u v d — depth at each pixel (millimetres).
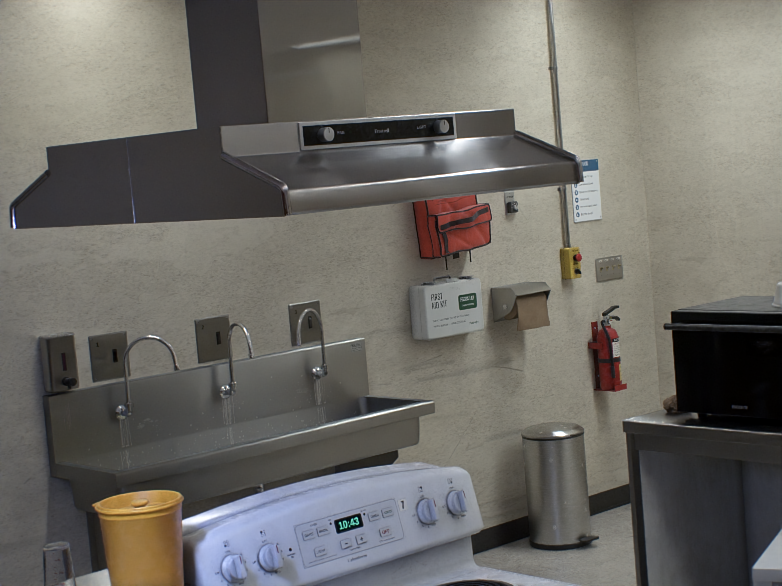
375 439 6272
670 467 5335
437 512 3364
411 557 3404
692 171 7817
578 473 7167
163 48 6061
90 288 5851
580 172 3165
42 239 5714
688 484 5403
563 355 7634
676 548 5360
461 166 2994
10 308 5629
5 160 5611
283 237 6464
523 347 7442
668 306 8028
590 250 7763
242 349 6327
